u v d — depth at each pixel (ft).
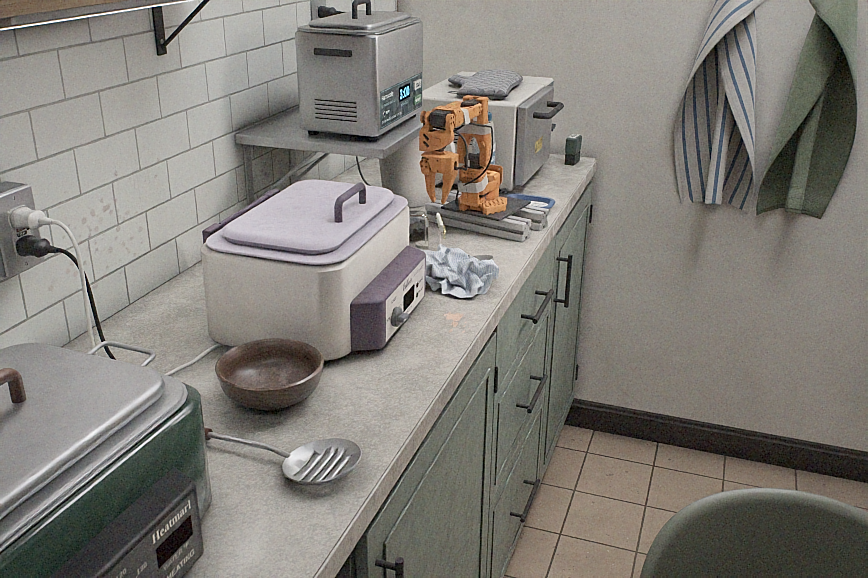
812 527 3.761
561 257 6.805
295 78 6.465
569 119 8.034
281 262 4.157
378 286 4.466
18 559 2.349
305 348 4.132
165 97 5.024
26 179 4.112
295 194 4.835
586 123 7.995
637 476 8.427
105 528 2.668
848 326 7.897
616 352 8.771
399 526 3.833
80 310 4.597
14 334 4.180
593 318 8.714
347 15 5.809
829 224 7.617
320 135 5.763
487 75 7.300
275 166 6.367
